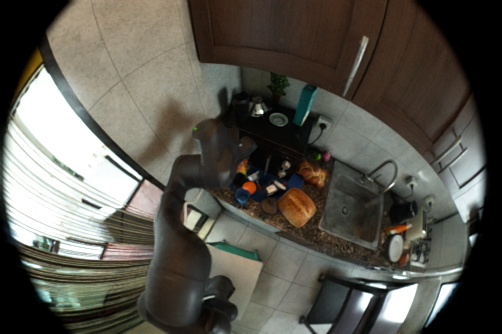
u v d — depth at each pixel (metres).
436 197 0.359
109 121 0.246
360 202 0.886
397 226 0.498
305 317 0.914
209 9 0.224
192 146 0.662
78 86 0.117
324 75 0.280
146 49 0.229
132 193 1.692
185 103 0.490
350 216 0.843
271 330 0.860
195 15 0.244
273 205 0.619
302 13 0.168
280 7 0.174
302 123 0.684
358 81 0.233
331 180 0.810
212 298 0.395
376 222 0.657
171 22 0.225
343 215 0.852
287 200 0.681
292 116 0.719
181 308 0.121
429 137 0.155
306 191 0.788
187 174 0.338
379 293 0.336
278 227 0.698
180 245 0.187
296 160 0.604
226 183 0.343
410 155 0.449
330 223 0.836
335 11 0.123
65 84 0.095
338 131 0.718
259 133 0.660
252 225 1.545
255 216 0.731
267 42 0.280
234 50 0.334
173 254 0.172
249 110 0.713
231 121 0.704
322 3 0.120
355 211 0.857
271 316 0.976
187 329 0.121
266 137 0.647
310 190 0.789
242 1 0.185
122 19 0.104
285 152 0.607
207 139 0.308
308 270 1.243
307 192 0.784
